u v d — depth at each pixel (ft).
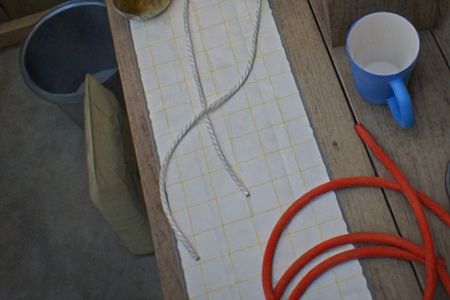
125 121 5.871
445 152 3.262
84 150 6.777
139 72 3.648
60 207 6.501
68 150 6.794
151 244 6.023
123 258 6.196
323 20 3.704
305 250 3.090
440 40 3.572
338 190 3.219
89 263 6.203
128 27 3.802
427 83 3.454
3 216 6.511
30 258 6.279
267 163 3.317
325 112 3.428
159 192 3.300
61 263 6.228
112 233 6.323
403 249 3.018
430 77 3.470
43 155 6.793
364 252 3.024
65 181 6.630
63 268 6.203
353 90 3.475
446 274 2.925
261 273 3.058
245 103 3.493
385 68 3.492
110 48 6.984
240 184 3.254
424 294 2.885
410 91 3.441
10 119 7.036
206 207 3.236
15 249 6.336
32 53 6.476
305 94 3.489
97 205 5.342
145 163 3.383
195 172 3.331
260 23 3.730
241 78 3.543
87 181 6.608
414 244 2.988
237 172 3.310
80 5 6.587
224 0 3.829
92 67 7.129
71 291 6.092
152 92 3.579
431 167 3.232
